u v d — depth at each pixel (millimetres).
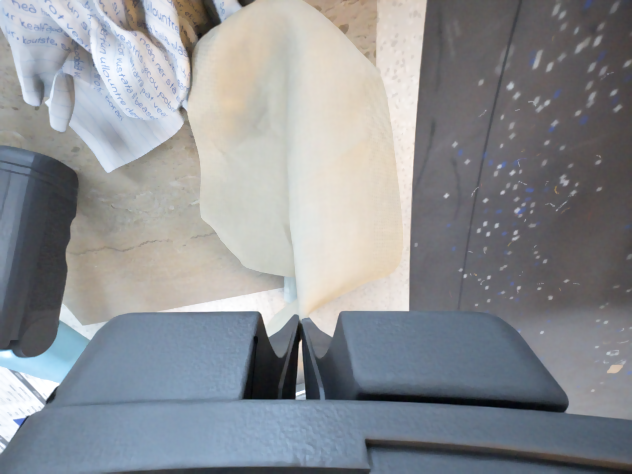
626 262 1261
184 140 222
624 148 1038
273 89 175
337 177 134
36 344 215
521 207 1125
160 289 295
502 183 1076
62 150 228
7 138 225
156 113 189
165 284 292
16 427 404
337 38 139
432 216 1132
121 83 170
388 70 204
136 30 173
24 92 186
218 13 168
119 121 214
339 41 139
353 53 145
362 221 138
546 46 891
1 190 197
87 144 221
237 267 282
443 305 1370
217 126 194
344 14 189
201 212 242
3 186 198
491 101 945
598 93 955
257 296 302
